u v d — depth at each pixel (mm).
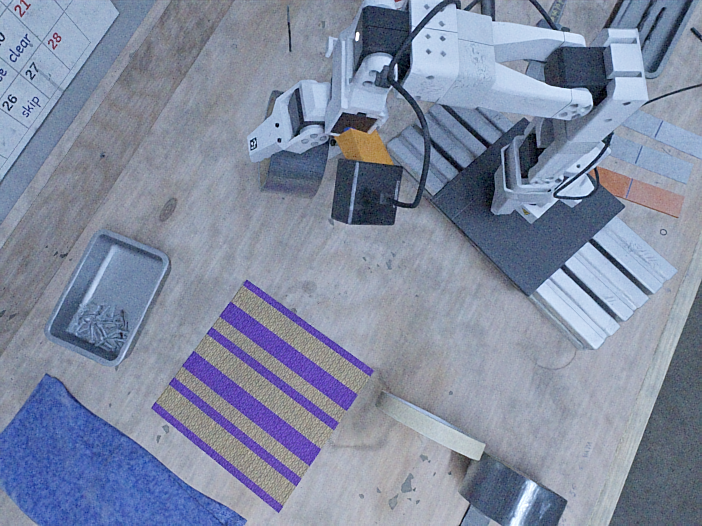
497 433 521
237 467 529
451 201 539
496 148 551
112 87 545
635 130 591
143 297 583
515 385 532
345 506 515
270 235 594
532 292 509
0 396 569
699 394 1341
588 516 496
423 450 522
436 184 552
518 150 431
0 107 450
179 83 653
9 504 539
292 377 548
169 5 568
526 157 411
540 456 513
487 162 547
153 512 523
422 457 521
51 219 553
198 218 606
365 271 574
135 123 609
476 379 536
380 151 311
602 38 294
